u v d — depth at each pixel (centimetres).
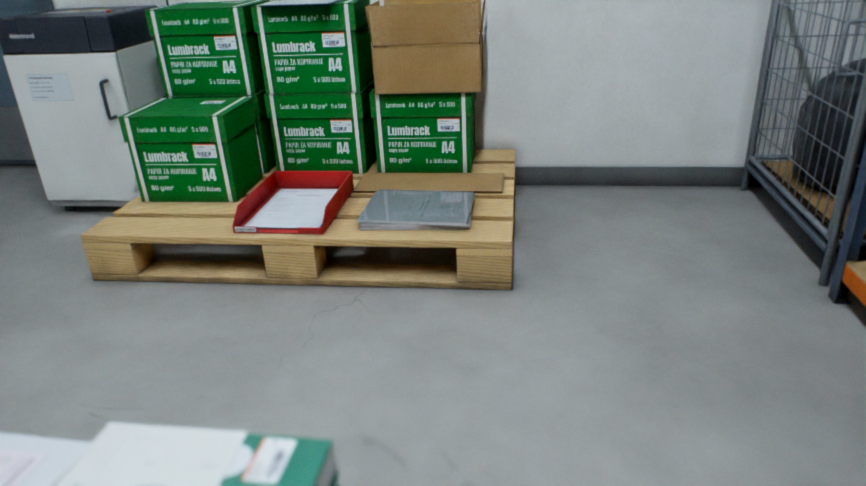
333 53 204.8
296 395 136.4
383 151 216.3
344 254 197.2
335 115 212.5
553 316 160.2
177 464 76.9
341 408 132.0
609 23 217.8
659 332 151.8
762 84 212.9
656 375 137.3
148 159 198.3
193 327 162.8
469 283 173.4
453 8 191.3
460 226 174.1
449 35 195.7
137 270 185.4
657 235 199.8
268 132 225.3
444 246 169.6
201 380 142.6
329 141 217.2
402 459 118.3
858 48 210.9
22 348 157.4
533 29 221.8
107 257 184.3
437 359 145.9
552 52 224.2
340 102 210.4
